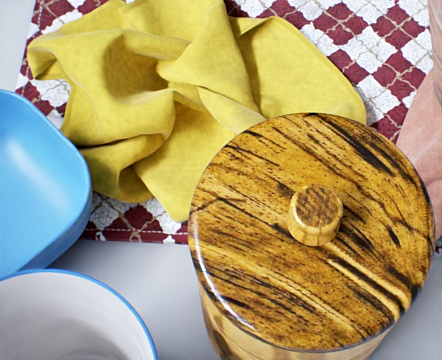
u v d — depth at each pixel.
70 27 0.485
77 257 0.433
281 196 0.297
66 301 0.337
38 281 0.315
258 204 0.296
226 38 0.474
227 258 0.287
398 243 0.293
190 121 0.465
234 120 0.436
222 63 0.467
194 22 0.497
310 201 0.280
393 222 0.296
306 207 0.279
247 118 0.438
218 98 0.450
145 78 0.474
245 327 0.279
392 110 0.481
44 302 0.336
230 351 0.346
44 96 0.473
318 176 0.301
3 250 0.423
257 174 0.301
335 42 0.502
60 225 0.429
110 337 0.371
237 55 0.475
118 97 0.435
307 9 0.513
